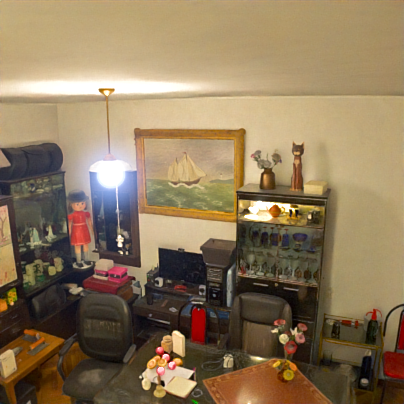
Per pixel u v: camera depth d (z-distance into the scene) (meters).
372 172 3.186
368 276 3.386
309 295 3.209
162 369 2.663
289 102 3.327
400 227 3.190
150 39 0.916
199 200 3.863
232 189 3.697
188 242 4.038
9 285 3.411
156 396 2.454
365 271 3.388
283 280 3.275
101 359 3.284
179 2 0.616
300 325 2.649
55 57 1.132
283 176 3.494
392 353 3.300
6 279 3.385
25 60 1.158
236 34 0.868
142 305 3.812
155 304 3.835
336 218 3.389
